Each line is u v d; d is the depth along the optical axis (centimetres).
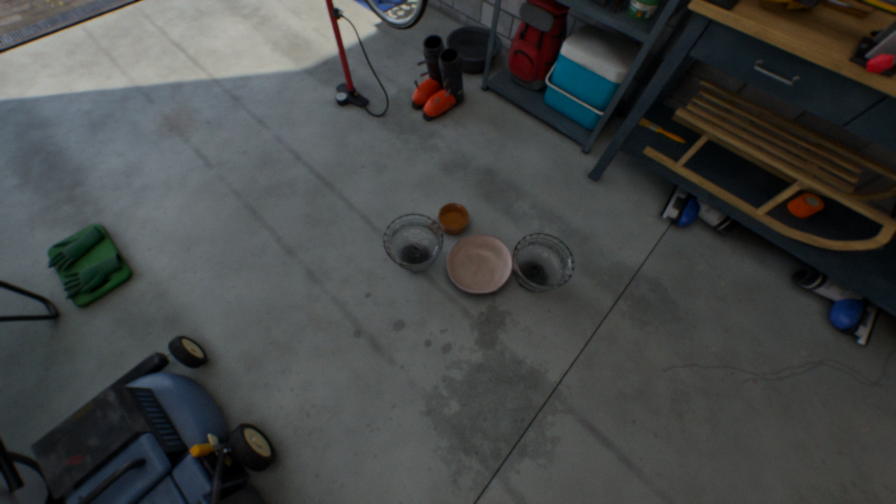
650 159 154.0
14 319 116.8
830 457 119.6
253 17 232.9
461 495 111.0
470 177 173.4
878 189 143.6
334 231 155.9
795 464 118.3
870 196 134.2
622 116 196.8
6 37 214.0
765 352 136.3
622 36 173.1
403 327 136.2
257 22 230.3
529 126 192.1
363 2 244.7
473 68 206.8
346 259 149.4
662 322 140.7
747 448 120.1
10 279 140.1
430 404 123.3
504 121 193.3
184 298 138.8
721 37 103.2
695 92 166.9
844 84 91.9
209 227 154.7
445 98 186.5
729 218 155.5
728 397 127.8
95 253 143.8
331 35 226.2
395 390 125.2
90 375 124.1
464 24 237.2
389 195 166.4
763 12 96.6
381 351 131.5
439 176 173.0
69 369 124.8
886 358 136.8
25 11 227.5
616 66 151.7
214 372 126.0
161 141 177.8
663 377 130.5
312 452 115.2
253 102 193.8
